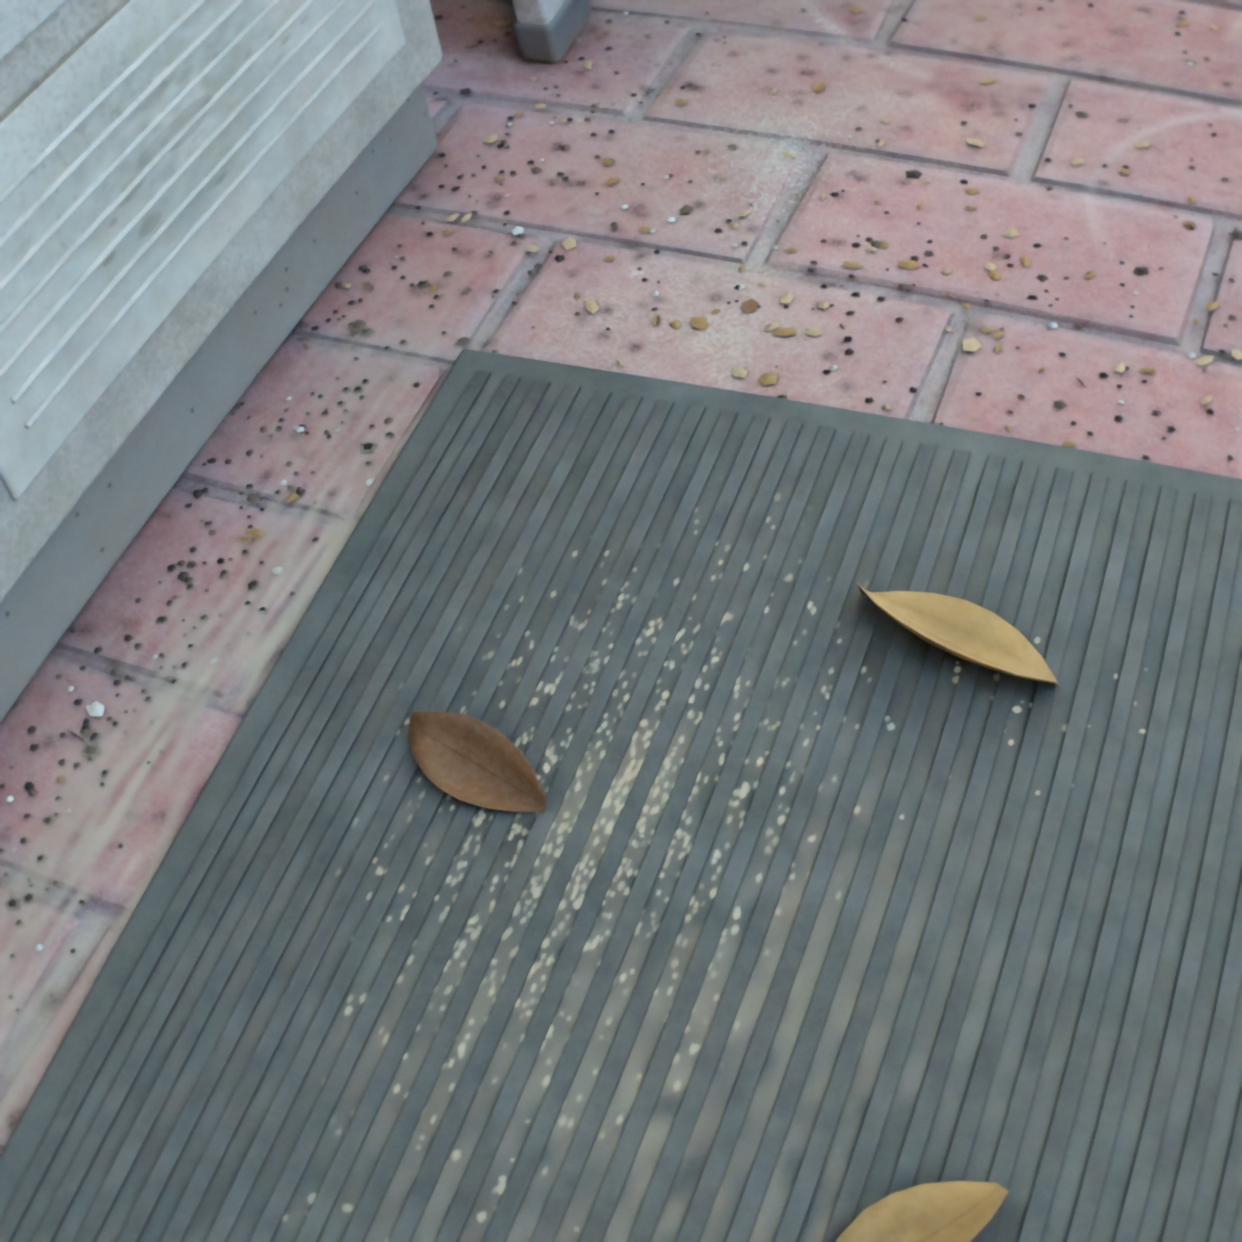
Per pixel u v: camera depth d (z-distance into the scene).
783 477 0.719
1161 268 0.783
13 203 0.583
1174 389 0.734
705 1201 0.525
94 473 0.676
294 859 0.627
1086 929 0.570
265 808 0.641
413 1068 0.567
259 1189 0.544
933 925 0.578
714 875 0.602
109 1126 0.563
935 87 0.898
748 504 0.712
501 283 0.831
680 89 0.921
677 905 0.595
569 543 0.710
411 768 0.646
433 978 0.588
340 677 0.678
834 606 0.671
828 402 0.752
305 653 0.689
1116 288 0.779
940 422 0.736
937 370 0.761
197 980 0.598
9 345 0.603
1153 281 0.779
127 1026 0.589
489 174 0.891
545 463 0.741
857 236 0.822
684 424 0.744
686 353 0.783
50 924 0.626
